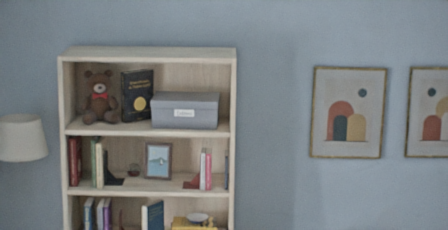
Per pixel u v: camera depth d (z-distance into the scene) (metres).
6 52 3.913
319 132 3.981
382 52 3.890
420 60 3.897
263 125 3.993
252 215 4.118
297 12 3.845
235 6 3.841
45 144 3.736
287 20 3.856
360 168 4.045
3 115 3.996
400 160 4.031
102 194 3.732
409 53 3.889
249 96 3.955
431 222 4.116
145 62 3.875
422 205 4.092
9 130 3.624
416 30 3.859
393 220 4.116
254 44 3.888
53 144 4.033
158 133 3.652
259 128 3.997
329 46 3.886
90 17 3.864
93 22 3.870
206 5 3.842
